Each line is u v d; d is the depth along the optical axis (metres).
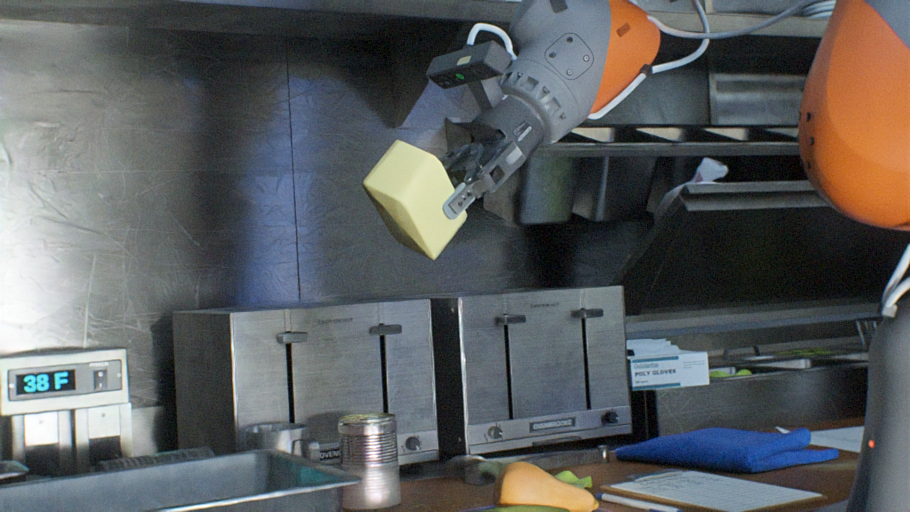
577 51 1.285
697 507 1.330
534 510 1.230
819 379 1.963
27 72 1.781
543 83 1.271
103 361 1.638
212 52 1.914
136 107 1.853
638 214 2.097
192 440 1.708
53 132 1.793
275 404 1.545
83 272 1.804
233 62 1.930
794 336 2.413
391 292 2.045
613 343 1.804
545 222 2.010
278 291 1.948
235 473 1.275
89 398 1.635
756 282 2.267
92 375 1.630
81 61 1.818
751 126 2.392
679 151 2.044
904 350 0.969
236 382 1.522
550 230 2.206
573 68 1.282
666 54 2.353
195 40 1.902
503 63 1.220
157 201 1.861
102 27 1.835
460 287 2.110
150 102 1.864
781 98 2.490
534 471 1.282
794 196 2.042
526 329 1.732
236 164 1.924
